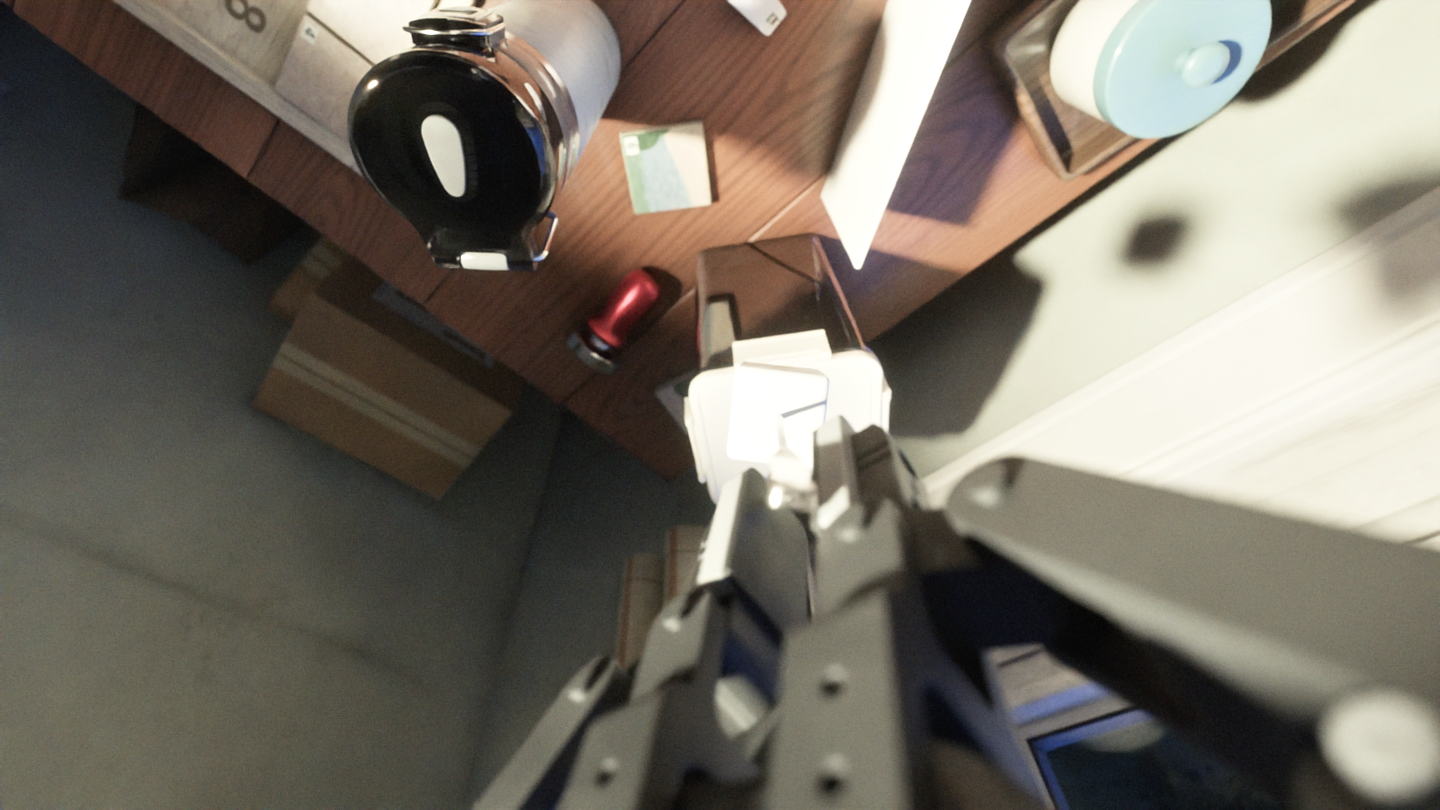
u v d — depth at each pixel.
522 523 1.092
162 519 0.691
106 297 0.782
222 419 0.803
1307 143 0.459
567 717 0.090
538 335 0.567
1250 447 0.374
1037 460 0.068
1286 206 0.442
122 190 0.837
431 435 0.810
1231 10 0.337
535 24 0.272
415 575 0.882
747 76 0.433
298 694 0.692
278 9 0.404
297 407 0.781
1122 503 0.056
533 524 1.111
